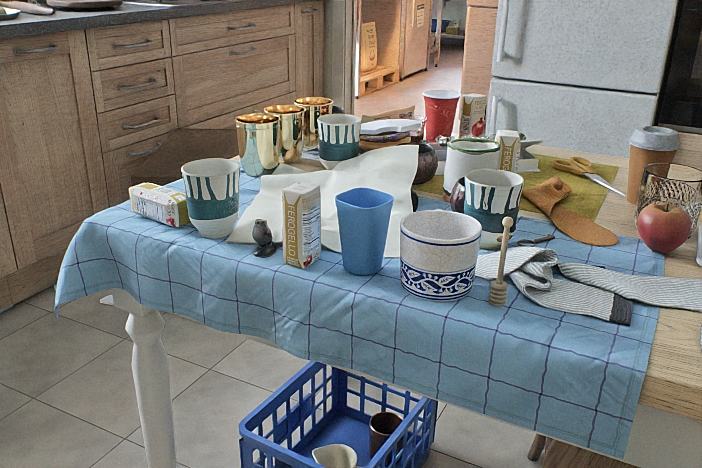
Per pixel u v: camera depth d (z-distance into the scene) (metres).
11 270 2.090
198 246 0.902
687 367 0.668
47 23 1.987
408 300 0.777
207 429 1.661
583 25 2.300
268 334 0.883
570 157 1.334
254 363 1.926
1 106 1.948
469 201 0.894
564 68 2.379
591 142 2.425
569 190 1.116
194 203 0.901
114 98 2.328
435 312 0.754
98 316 2.149
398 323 0.769
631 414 0.674
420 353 0.768
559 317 0.751
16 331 2.057
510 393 0.730
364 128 1.228
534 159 1.233
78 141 2.233
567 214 1.036
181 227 0.966
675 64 2.278
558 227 0.981
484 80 4.330
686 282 0.830
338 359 0.833
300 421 1.562
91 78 2.223
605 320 0.747
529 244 0.935
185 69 2.622
